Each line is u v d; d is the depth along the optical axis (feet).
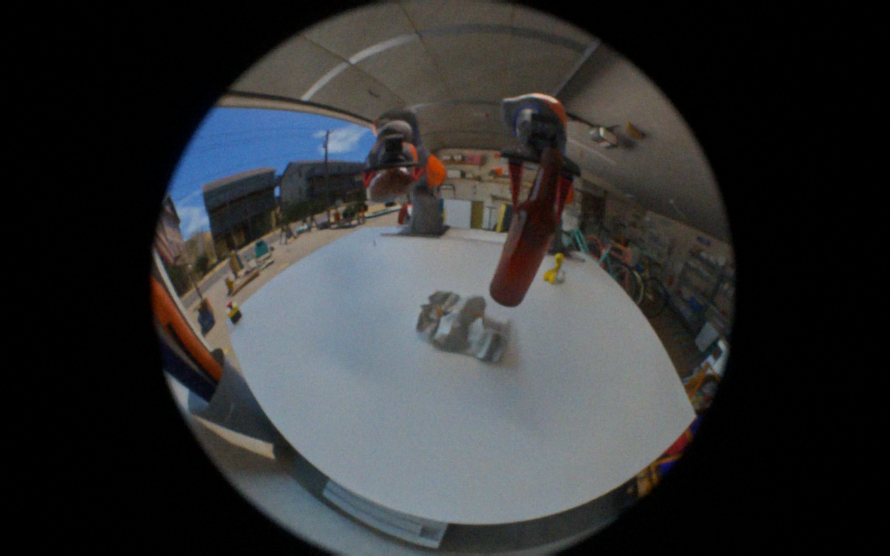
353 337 1.067
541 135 0.455
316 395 0.622
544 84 1.182
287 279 1.741
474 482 0.320
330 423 0.504
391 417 0.627
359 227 15.165
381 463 0.387
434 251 2.513
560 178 0.542
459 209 7.231
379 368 0.882
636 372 0.536
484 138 7.510
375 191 0.714
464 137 7.754
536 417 0.590
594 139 2.566
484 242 2.952
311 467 0.750
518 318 1.290
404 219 9.315
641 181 3.217
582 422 0.458
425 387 0.803
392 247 2.670
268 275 6.558
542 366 0.879
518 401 0.699
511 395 0.739
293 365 0.738
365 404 0.665
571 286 1.750
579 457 0.266
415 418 0.638
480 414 0.660
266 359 0.671
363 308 1.351
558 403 0.628
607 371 0.691
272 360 0.692
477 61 0.978
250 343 0.705
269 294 1.392
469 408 0.694
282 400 0.481
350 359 0.904
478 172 11.897
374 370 0.865
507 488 0.256
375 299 1.468
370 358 0.936
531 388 0.757
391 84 1.929
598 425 0.382
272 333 0.907
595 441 0.300
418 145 2.032
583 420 0.466
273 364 0.669
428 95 2.892
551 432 0.483
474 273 1.939
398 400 0.719
